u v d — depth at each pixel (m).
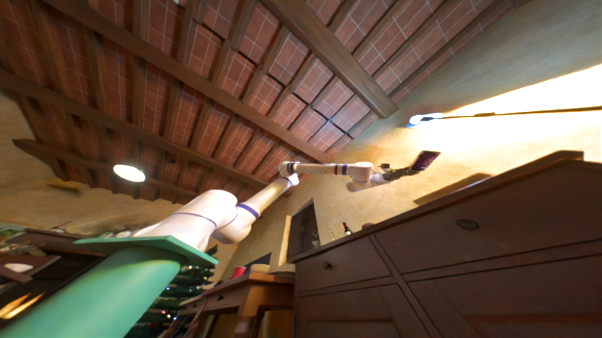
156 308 1.856
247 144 2.218
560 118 0.550
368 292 0.356
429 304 0.266
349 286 0.403
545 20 0.911
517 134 0.622
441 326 0.240
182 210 0.390
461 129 0.853
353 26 1.333
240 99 1.764
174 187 2.714
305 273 0.572
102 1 1.213
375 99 1.610
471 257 0.265
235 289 0.704
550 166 0.260
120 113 1.867
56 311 0.177
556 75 0.657
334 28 1.301
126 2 1.218
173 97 1.688
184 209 0.395
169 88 1.672
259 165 2.523
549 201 0.240
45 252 1.829
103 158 2.378
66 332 0.168
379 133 1.652
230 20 1.298
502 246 0.246
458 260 0.275
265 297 0.584
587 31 0.680
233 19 1.294
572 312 0.174
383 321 0.303
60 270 1.835
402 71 1.581
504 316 0.205
